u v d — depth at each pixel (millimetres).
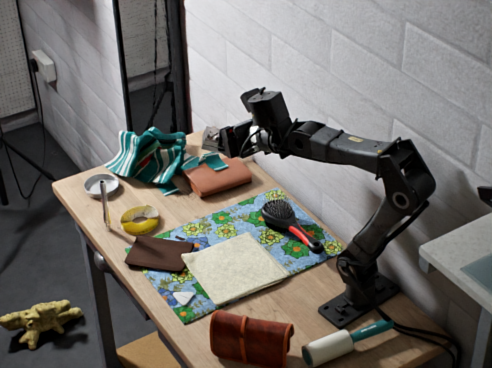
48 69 3767
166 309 1997
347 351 1859
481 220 1561
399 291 2023
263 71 2238
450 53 1617
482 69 1560
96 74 3350
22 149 4126
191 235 2195
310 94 2080
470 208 1717
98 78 3345
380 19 1759
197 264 2096
